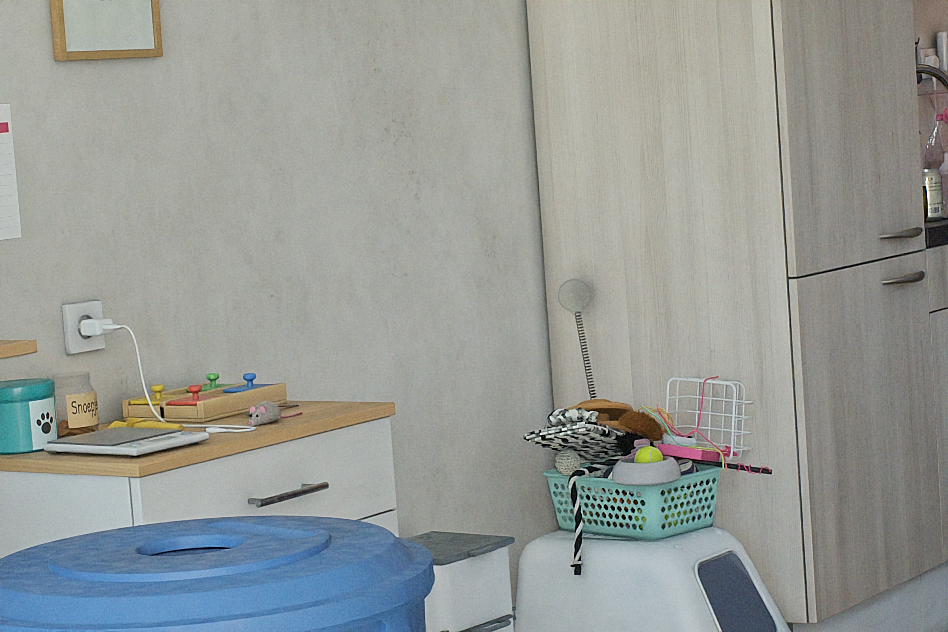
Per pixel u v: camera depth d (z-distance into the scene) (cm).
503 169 488.2
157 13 402.2
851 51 485.7
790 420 469.9
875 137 494.5
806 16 469.8
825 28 476.4
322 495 377.4
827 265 476.5
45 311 382.8
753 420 474.6
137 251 400.2
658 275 483.4
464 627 437.9
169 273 406.6
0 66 375.2
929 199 531.7
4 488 359.3
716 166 472.9
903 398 504.6
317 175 439.2
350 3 447.5
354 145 448.2
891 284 500.2
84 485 349.6
